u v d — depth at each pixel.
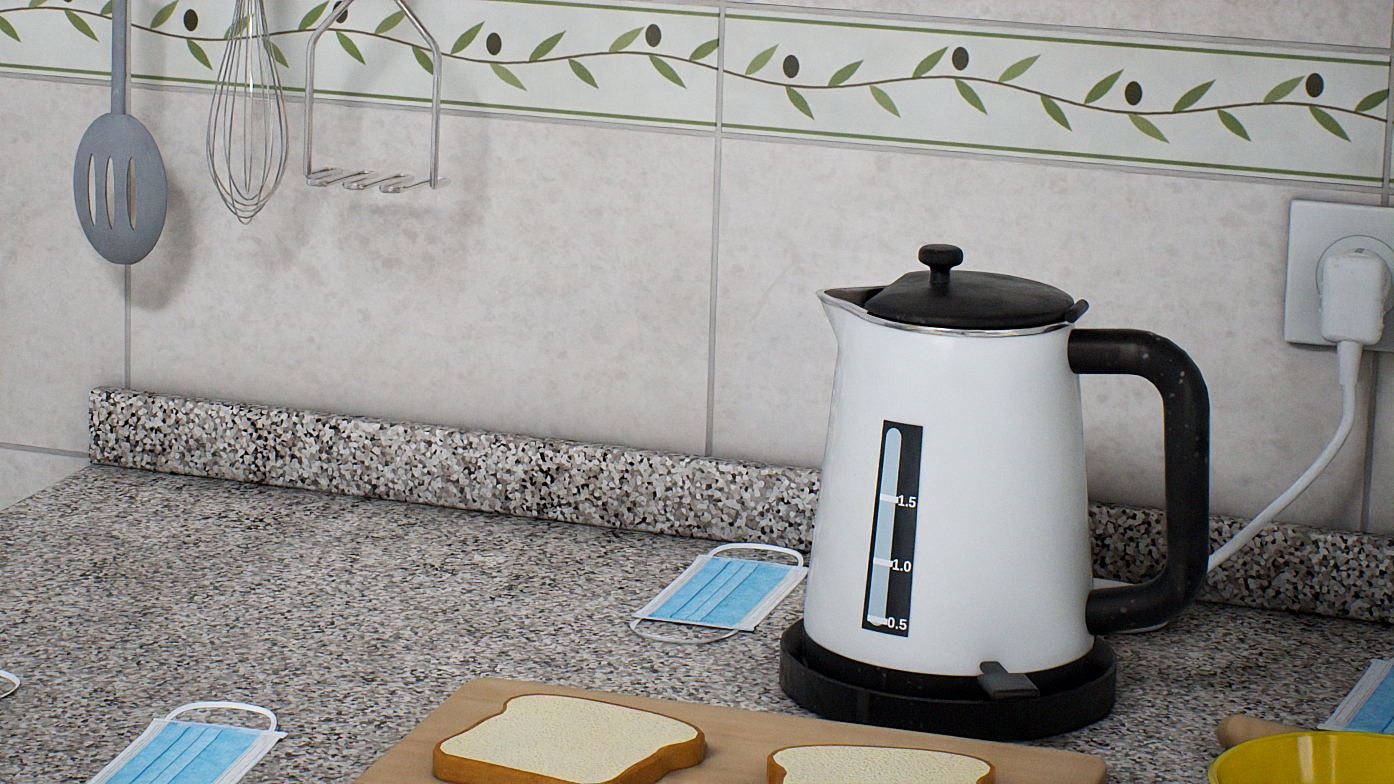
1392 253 2.069
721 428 2.238
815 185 2.193
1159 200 2.121
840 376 1.929
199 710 1.901
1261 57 2.087
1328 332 2.054
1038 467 1.885
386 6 2.273
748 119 2.201
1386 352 2.088
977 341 1.871
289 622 2.053
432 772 1.767
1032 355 1.880
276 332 2.335
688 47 2.207
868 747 1.781
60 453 2.405
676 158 2.221
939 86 2.156
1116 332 1.898
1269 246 2.103
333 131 2.299
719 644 2.031
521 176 2.259
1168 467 1.895
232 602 2.088
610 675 1.973
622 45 2.222
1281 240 2.100
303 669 1.971
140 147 2.273
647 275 2.240
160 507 2.279
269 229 2.325
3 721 1.877
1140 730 1.904
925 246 1.928
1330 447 2.066
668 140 2.221
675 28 2.208
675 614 2.076
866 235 2.186
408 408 2.310
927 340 1.876
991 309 1.880
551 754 1.761
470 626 2.053
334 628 2.044
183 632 2.031
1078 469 1.913
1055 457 1.893
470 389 2.293
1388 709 1.942
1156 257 2.127
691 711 1.869
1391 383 2.090
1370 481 2.104
